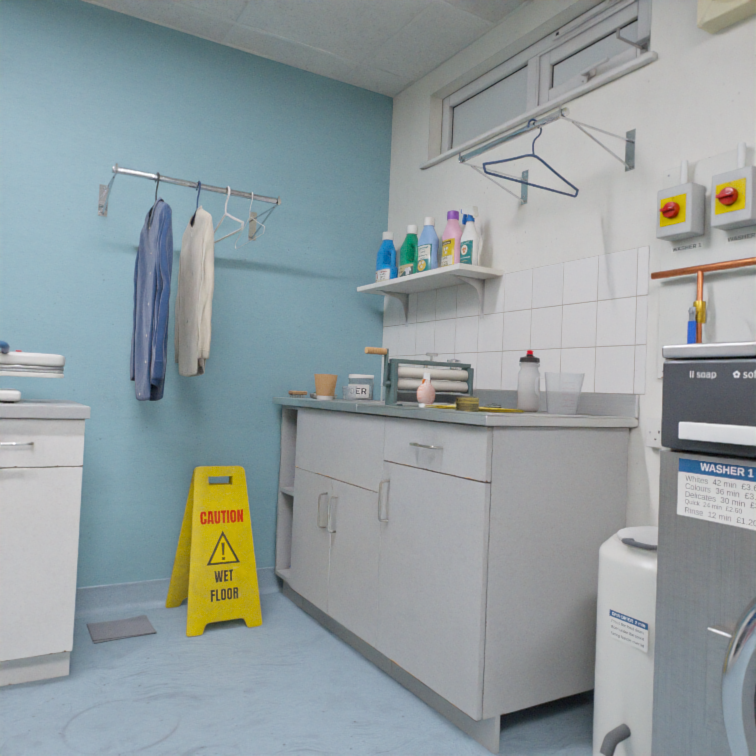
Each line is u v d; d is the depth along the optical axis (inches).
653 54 78.10
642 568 55.25
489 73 110.55
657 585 39.92
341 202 126.24
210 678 82.49
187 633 95.36
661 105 77.85
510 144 100.82
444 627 71.95
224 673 84.09
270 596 115.65
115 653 88.80
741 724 33.32
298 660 89.06
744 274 67.45
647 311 77.98
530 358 84.02
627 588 56.25
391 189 131.08
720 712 34.96
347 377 126.77
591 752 68.98
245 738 68.84
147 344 95.54
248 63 116.80
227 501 103.56
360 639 92.63
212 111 113.45
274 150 119.26
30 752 64.60
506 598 68.64
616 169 83.09
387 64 119.18
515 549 69.30
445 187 115.08
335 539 95.28
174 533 109.91
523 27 99.63
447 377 95.44
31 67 99.30
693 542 38.04
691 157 74.09
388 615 81.91
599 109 85.99
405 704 77.82
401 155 128.44
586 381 85.33
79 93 102.69
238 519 103.66
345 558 92.36
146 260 99.49
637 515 77.80
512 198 99.79
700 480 37.85
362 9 102.25
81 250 102.76
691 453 38.52
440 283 110.03
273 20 106.42
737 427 34.89
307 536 103.56
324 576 97.72
